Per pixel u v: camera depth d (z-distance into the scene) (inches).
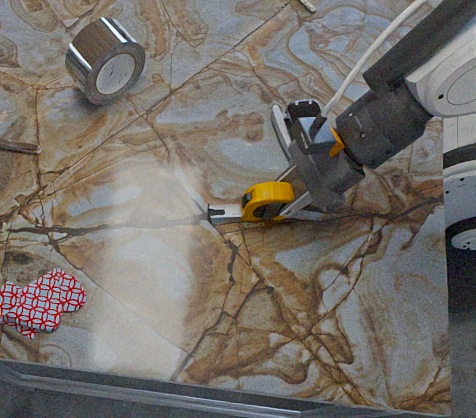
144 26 33.48
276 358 27.09
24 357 27.92
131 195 30.14
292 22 32.92
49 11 34.34
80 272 29.05
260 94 31.51
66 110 31.99
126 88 31.50
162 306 28.23
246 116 31.12
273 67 32.02
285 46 32.43
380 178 29.52
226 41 32.78
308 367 26.86
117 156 30.89
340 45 32.21
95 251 29.34
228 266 28.61
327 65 31.86
